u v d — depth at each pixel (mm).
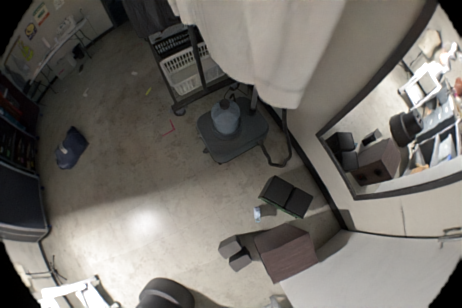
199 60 855
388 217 496
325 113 707
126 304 725
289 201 885
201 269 925
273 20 156
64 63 1421
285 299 825
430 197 236
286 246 640
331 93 602
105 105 1344
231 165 1159
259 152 1187
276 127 1248
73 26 997
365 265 438
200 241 994
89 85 1469
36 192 778
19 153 681
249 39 193
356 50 367
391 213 472
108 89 1413
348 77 471
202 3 253
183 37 1368
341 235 864
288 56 181
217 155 933
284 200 884
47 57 898
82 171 1123
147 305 526
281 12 140
